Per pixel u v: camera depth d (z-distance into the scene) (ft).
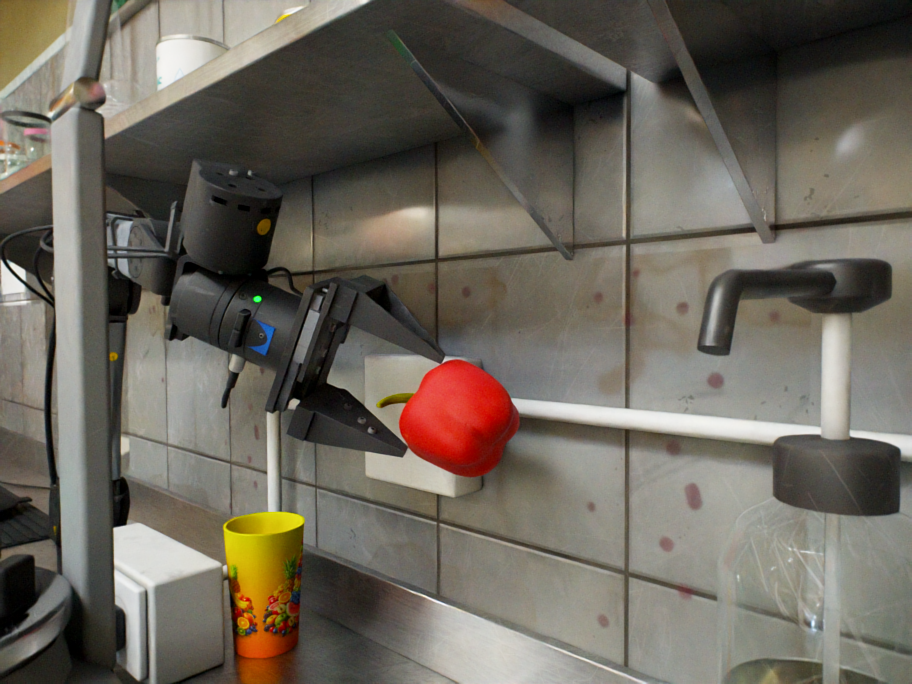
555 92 1.618
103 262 1.237
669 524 1.578
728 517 1.482
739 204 1.447
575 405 1.679
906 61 1.233
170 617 1.995
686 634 1.557
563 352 1.769
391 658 2.163
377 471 2.096
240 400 2.939
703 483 1.519
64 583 1.225
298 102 1.681
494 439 1.523
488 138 1.476
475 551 2.006
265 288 1.662
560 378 1.778
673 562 1.574
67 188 1.222
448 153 2.035
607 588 1.698
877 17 1.228
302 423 1.634
